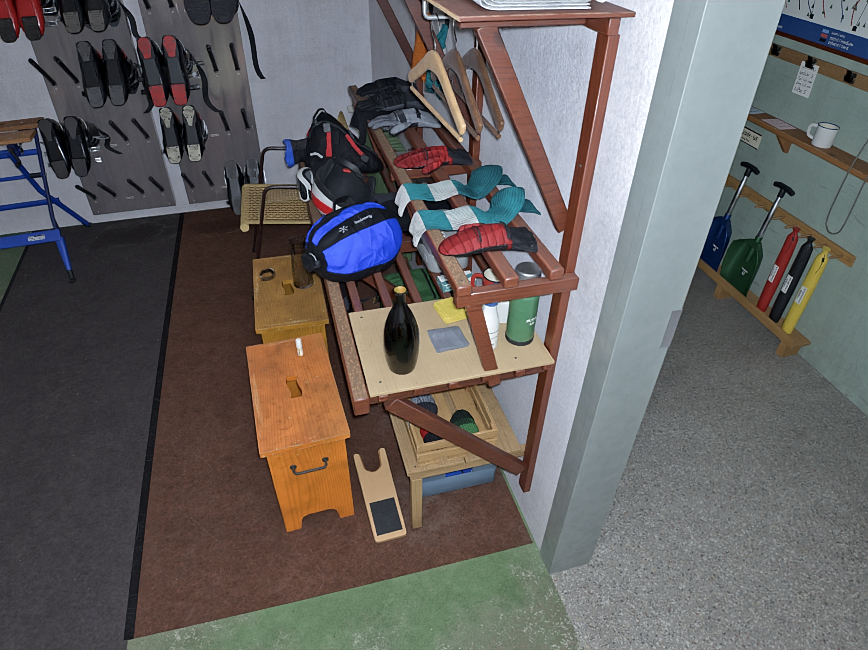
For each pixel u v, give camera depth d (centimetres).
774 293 282.9
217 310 294.1
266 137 362.6
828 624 173.0
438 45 169.0
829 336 255.4
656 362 132.2
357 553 191.1
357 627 172.5
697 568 188.1
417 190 161.2
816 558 190.6
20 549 188.8
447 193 161.2
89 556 187.8
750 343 279.6
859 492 211.5
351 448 225.8
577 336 142.0
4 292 305.1
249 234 354.7
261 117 354.3
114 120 327.1
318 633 170.8
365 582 183.3
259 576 184.1
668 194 102.9
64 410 238.6
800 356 272.4
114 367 259.8
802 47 244.1
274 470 175.8
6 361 261.6
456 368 147.5
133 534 194.6
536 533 193.3
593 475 155.4
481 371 146.7
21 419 234.1
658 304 120.2
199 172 358.8
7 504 202.3
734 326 290.0
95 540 192.4
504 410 206.4
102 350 268.7
